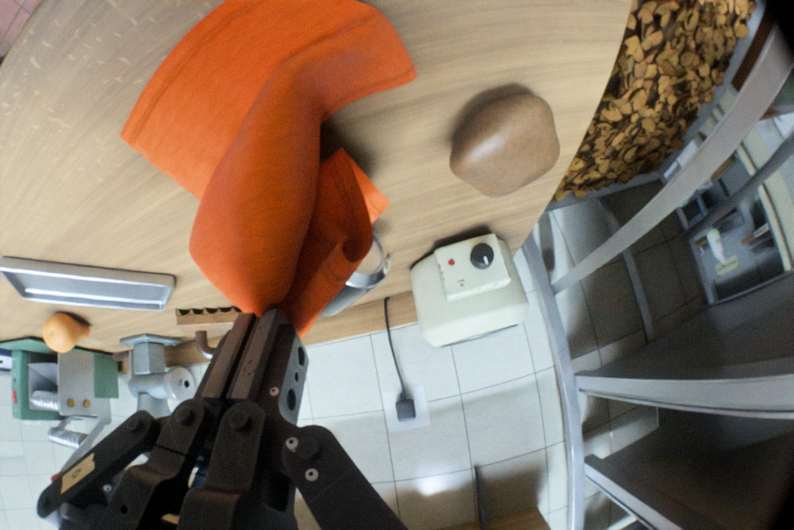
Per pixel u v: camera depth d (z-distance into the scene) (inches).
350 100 5.55
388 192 9.25
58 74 3.19
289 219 3.81
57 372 23.01
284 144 3.61
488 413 17.77
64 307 13.98
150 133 5.18
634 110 8.16
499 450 16.56
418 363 20.84
